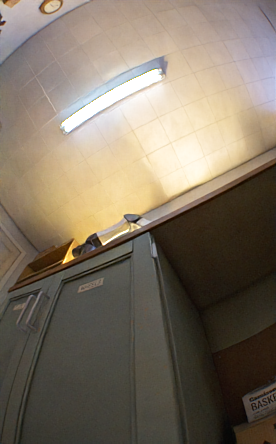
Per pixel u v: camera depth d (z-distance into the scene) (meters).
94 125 1.561
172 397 0.121
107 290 0.370
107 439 0.082
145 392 0.138
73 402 0.148
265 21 0.757
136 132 1.612
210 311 0.666
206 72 1.300
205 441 0.073
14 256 1.798
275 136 1.580
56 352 0.259
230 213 0.468
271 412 0.097
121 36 1.110
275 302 0.504
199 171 1.810
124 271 0.400
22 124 1.476
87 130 1.580
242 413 0.212
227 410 0.254
